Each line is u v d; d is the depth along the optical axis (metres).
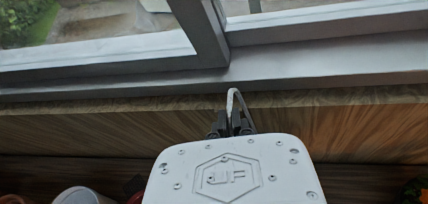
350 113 0.345
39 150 0.779
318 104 0.331
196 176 0.147
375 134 0.416
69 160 0.816
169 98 0.394
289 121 0.391
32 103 0.465
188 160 0.161
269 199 0.123
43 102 0.459
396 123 0.366
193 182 0.141
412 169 0.573
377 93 0.318
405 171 0.575
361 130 0.404
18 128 0.553
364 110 0.333
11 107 0.475
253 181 0.136
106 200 0.640
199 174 0.147
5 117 0.484
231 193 0.131
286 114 0.366
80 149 0.716
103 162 0.782
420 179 0.460
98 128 0.506
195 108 0.375
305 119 0.378
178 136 0.516
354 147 0.494
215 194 0.130
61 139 0.619
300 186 0.129
